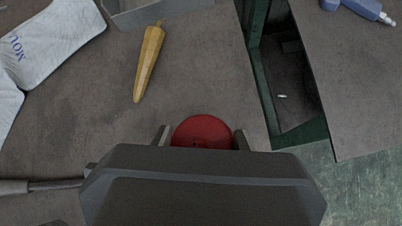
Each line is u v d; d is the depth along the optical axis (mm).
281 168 109
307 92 1010
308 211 107
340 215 1063
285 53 1066
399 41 350
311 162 1128
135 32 409
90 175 112
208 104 370
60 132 392
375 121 334
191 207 88
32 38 430
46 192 376
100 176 102
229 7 397
